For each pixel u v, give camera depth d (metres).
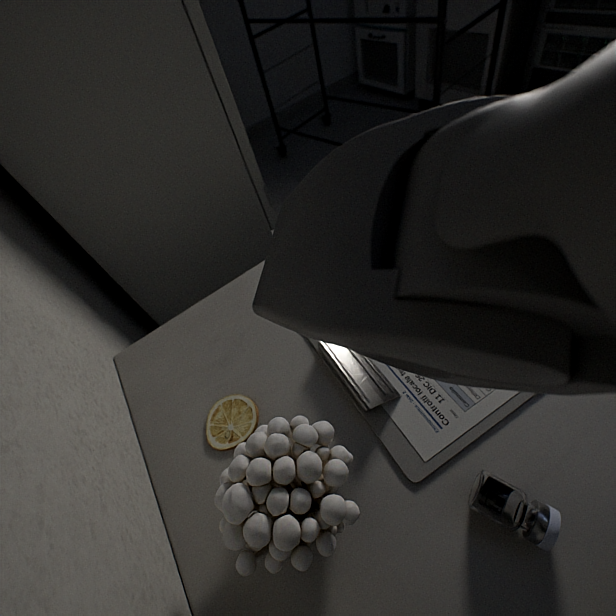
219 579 0.262
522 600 0.222
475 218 0.080
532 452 0.271
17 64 0.359
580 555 0.229
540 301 0.078
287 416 0.332
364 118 2.585
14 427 0.211
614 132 0.057
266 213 0.647
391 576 0.242
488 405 0.296
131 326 0.599
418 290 0.090
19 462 0.198
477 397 0.302
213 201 0.570
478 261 0.082
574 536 0.235
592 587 0.219
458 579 0.234
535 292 0.075
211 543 0.278
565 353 0.087
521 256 0.078
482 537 0.245
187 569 0.271
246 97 2.552
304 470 0.226
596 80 0.062
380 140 0.123
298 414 0.331
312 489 0.229
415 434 0.294
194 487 0.308
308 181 0.148
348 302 0.106
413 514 0.262
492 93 1.964
